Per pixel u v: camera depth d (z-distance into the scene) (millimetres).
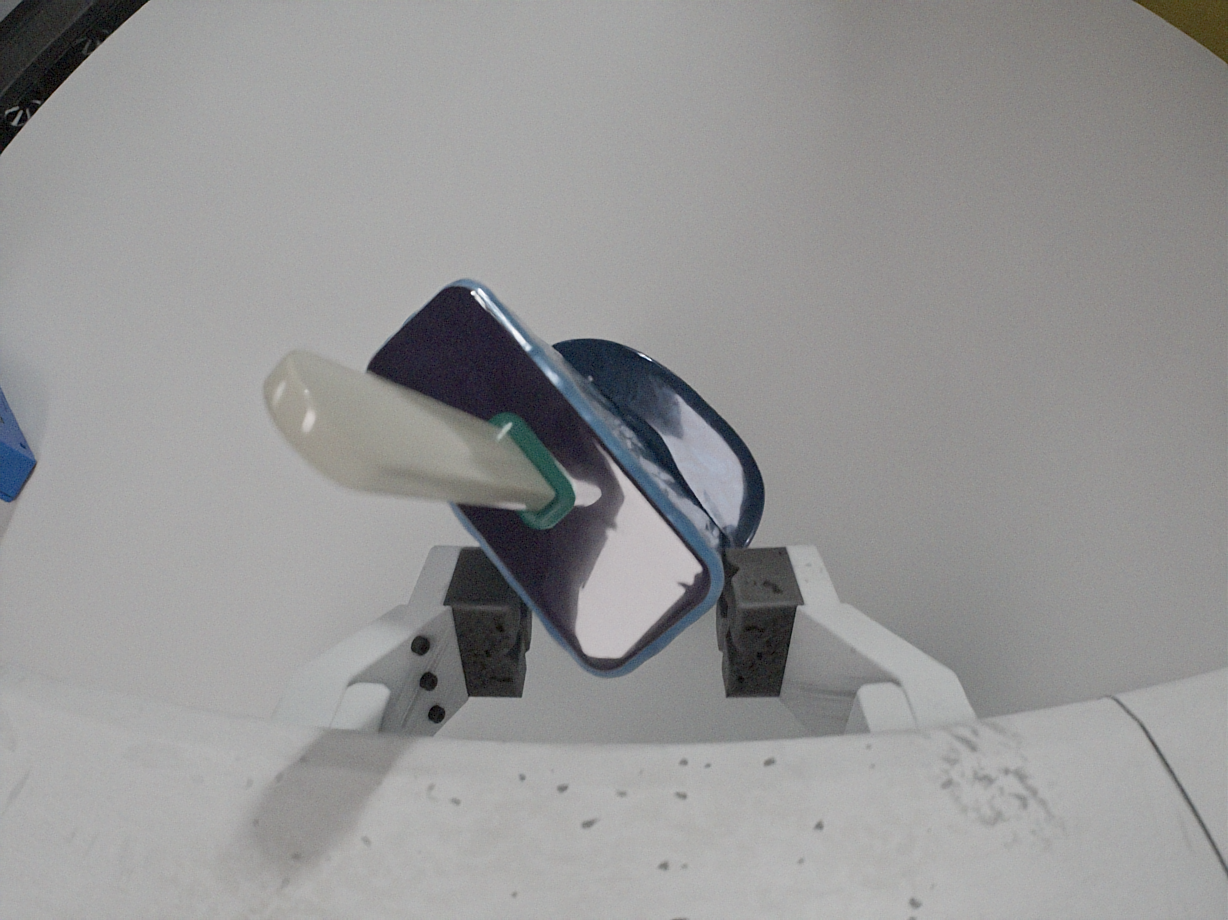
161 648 223
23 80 877
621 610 77
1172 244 252
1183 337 234
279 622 224
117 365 273
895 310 247
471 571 99
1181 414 222
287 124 319
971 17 319
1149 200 263
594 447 78
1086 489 216
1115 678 192
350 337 262
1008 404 230
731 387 241
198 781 52
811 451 230
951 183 268
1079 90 294
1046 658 198
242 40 368
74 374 275
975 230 258
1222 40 485
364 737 61
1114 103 290
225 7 398
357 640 84
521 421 79
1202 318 237
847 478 226
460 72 317
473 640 95
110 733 55
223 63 359
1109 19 328
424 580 97
